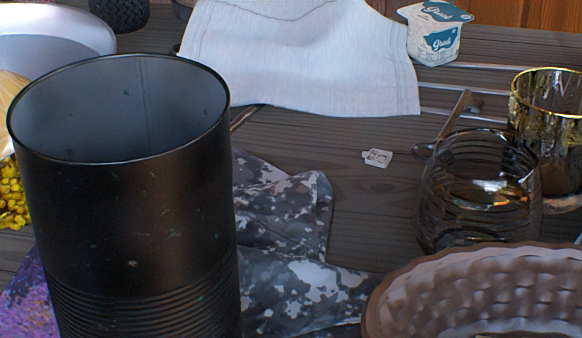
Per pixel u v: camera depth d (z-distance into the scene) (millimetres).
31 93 376
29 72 825
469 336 501
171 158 329
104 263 349
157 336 377
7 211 575
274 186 595
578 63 840
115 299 361
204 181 349
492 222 505
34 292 546
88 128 415
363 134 722
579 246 487
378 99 761
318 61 796
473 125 734
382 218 619
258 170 659
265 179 653
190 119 414
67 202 334
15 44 883
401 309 467
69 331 390
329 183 624
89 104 408
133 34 906
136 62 404
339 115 745
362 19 813
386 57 819
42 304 536
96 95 408
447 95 781
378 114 745
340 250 588
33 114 381
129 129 425
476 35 898
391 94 768
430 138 716
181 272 363
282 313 516
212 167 351
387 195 644
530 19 1932
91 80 402
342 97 762
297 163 684
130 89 412
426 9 824
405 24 923
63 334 402
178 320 377
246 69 804
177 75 402
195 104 406
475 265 489
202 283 376
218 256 379
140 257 349
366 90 779
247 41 812
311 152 698
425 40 808
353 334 500
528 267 492
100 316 369
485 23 1947
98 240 342
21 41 890
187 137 421
